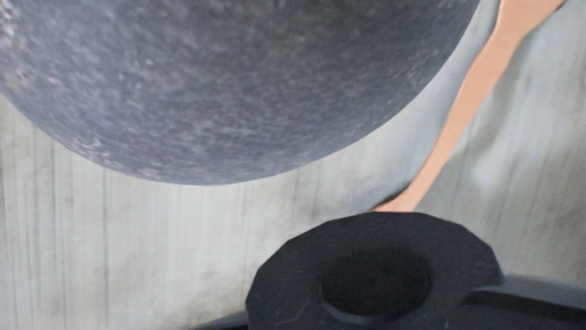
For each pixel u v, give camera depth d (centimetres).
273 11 16.5
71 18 16.8
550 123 33.4
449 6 18.2
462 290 8.0
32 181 28.5
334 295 8.1
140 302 32.3
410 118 31.4
